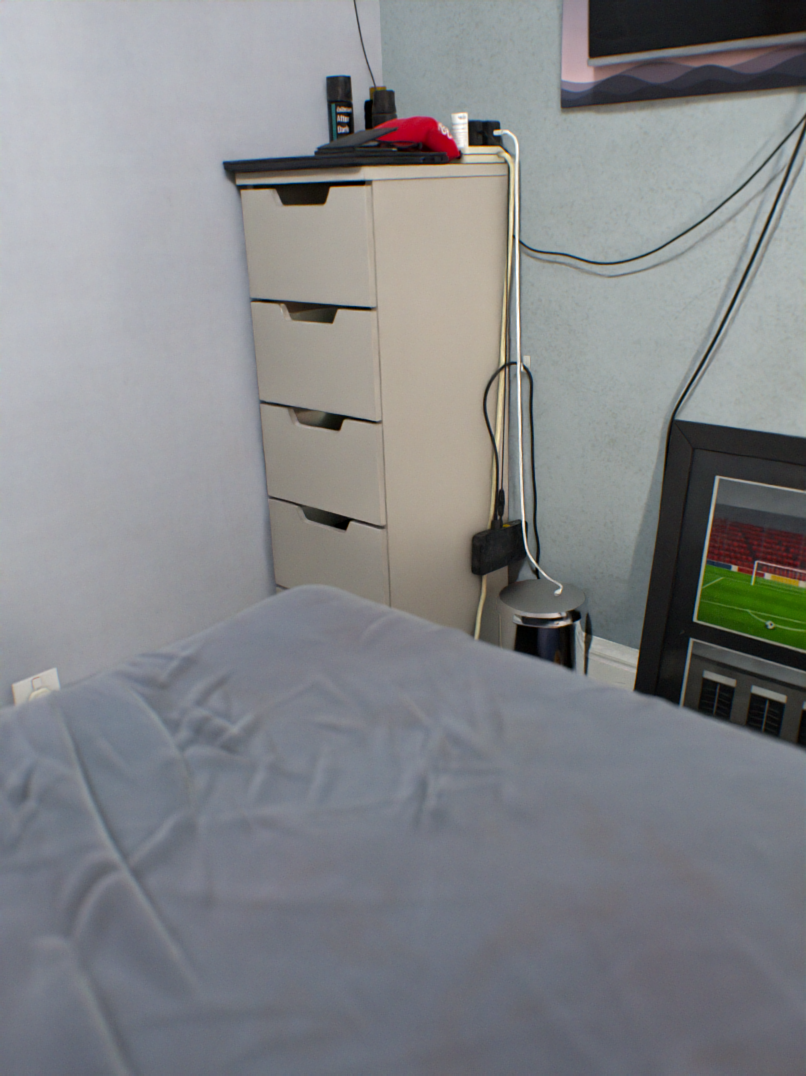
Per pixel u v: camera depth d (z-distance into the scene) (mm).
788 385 1669
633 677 2041
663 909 690
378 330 1711
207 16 1725
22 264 1565
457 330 1874
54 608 1737
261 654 1107
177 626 1955
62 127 1569
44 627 1729
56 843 802
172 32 1680
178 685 1044
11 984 675
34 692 1727
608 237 1818
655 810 795
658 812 793
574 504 2042
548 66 1803
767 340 1672
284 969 683
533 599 1983
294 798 865
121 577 1830
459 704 988
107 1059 612
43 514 1683
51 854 793
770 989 622
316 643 1124
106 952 703
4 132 1502
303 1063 611
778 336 1657
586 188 1820
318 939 705
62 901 750
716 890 704
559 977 642
